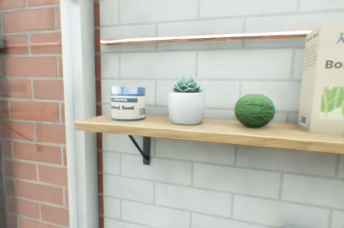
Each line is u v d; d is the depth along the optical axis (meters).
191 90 0.355
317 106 0.322
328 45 0.309
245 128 0.353
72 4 0.481
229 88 0.459
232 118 0.465
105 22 0.522
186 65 0.479
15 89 0.636
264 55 0.432
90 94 0.533
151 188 0.543
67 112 0.522
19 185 0.681
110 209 0.587
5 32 0.620
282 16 0.414
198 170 0.502
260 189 0.467
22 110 0.639
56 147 0.619
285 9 0.412
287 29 0.415
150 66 0.504
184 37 0.449
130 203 0.566
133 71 0.517
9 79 0.638
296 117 0.429
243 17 0.434
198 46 0.467
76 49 0.493
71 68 0.503
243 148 0.466
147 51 0.501
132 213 0.568
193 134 0.324
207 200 0.504
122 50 0.519
